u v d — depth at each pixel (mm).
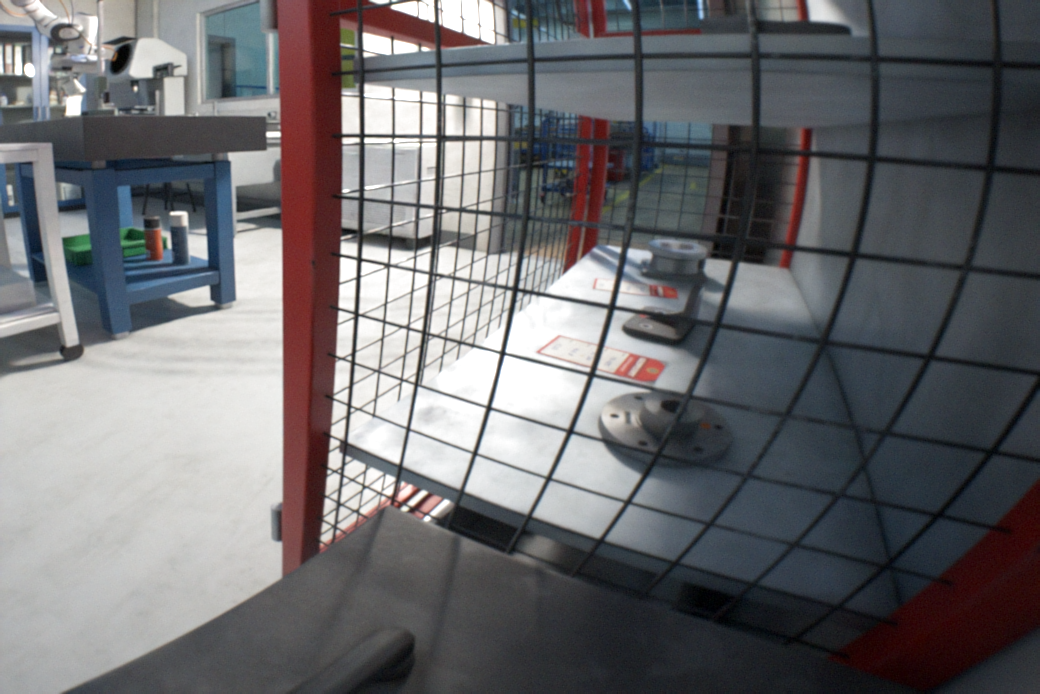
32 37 3549
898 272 260
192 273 1702
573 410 379
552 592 156
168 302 1854
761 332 153
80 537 625
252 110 3627
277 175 3236
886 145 317
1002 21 119
